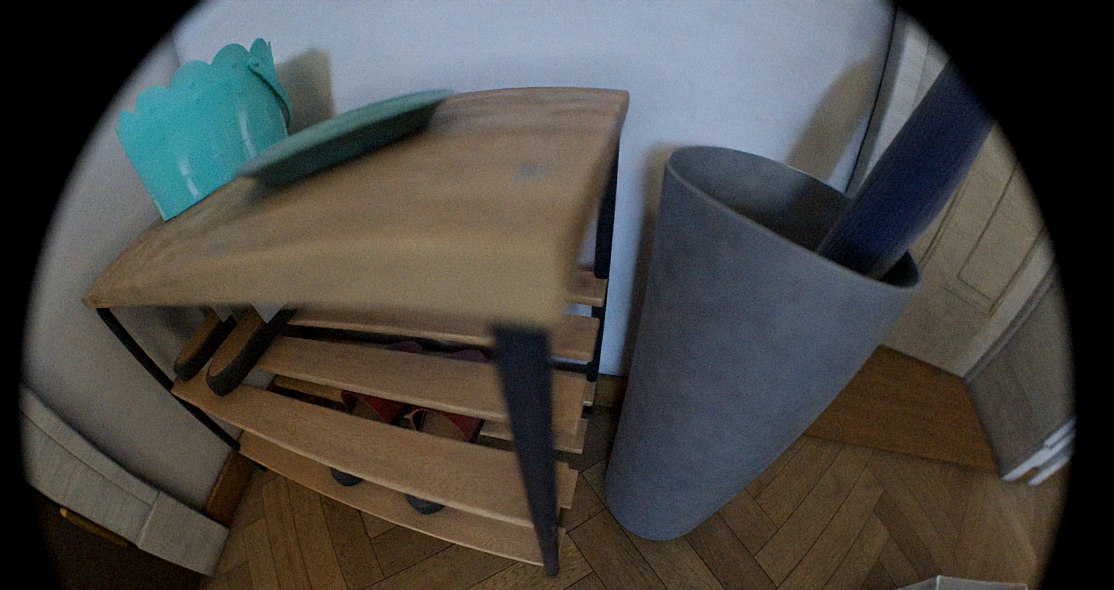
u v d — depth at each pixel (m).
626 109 0.202
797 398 0.182
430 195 0.073
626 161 0.300
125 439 0.272
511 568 0.473
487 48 0.220
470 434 0.464
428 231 0.061
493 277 0.064
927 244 0.444
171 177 0.141
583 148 0.091
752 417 0.208
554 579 0.462
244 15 0.135
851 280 0.112
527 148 0.093
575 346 0.330
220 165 0.170
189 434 0.407
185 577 0.368
